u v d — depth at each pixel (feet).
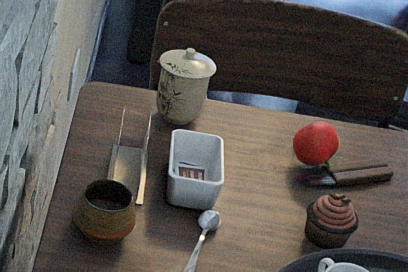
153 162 3.580
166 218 3.278
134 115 3.873
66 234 3.146
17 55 3.168
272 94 4.782
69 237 3.134
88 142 3.658
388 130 3.982
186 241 3.175
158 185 3.449
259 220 3.320
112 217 3.006
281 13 4.545
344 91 4.672
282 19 4.559
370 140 3.891
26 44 3.269
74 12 5.638
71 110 7.013
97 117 3.829
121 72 9.094
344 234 3.148
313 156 3.520
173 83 3.672
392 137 3.933
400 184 3.617
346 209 3.128
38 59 3.705
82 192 3.084
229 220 3.303
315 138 3.502
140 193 3.373
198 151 3.553
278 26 4.579
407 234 3.330
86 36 7.373
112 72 9.076
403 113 7.890
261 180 3.545
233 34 4.611
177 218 3.284
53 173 5.899
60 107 5.797
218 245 3.173
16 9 2.829
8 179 3.333
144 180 3.447
